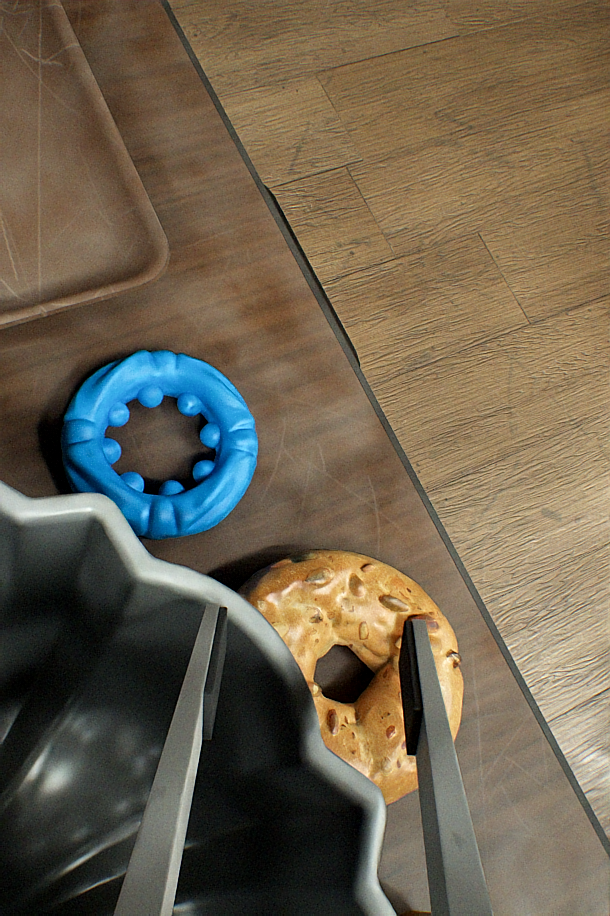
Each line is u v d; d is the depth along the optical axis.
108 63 0.403
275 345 0.377
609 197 1.387
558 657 1.140
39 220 0.368
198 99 0.407
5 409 0.345
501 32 1.444
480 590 1.146
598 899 0.335
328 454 0.367
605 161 1.407
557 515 1.201
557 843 0.338
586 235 1.355
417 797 0.333
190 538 0.345
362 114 1.337
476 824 0.334
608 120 1.435
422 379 1.221
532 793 0.342
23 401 0.347
